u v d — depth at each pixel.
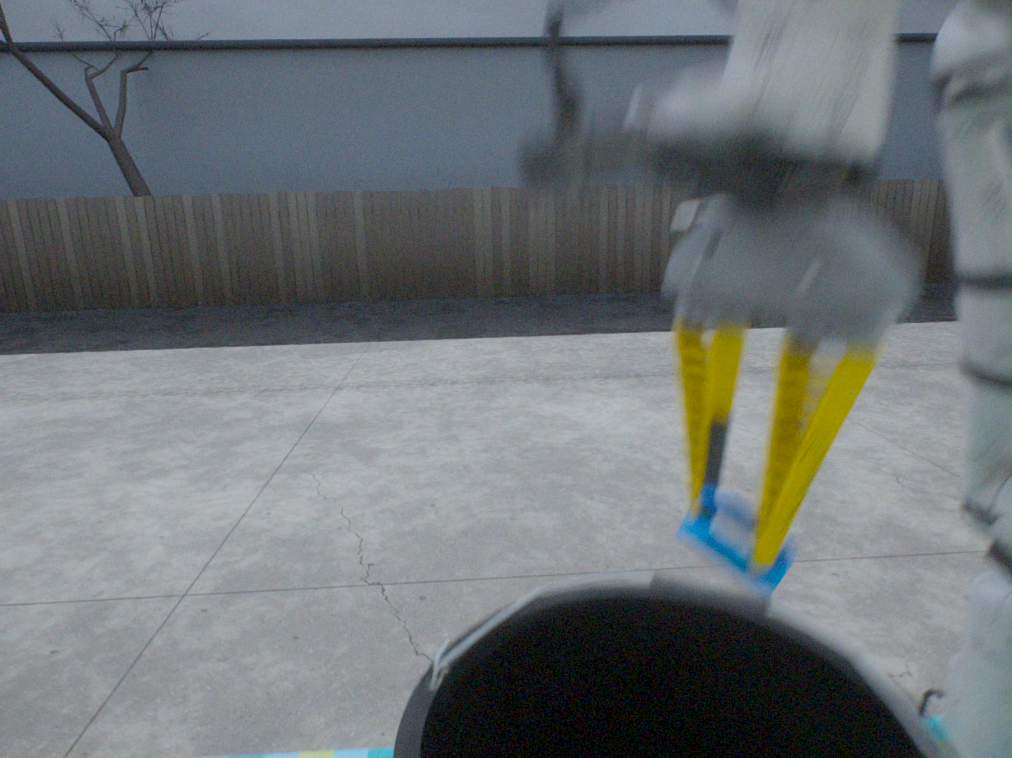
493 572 2.578
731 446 3.886
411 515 3.090
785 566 0.339
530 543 2.798
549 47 0.255
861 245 0.271
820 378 5.382
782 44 0.281
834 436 0.303
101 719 1.862
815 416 0.293
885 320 0.272
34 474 3.720
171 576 2.608
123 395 5.395
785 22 0.280
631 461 3.691
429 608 2.351
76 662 2.108
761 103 0.246
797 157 0.292
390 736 1.775
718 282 0.335
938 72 0.499
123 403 5.153
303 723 1.829
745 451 3.800
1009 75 0.464
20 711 1.901
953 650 2.061
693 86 0.274
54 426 4.604
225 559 2.729
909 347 6.472
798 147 0.292
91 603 2.435
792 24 0.279
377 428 4.383
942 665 1.995
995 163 0.522
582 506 3.139
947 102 0.500
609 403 4.825
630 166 0.252
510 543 2.803
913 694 1.880
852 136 0.280
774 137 0.285
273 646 2.163
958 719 0.688
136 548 2.840
